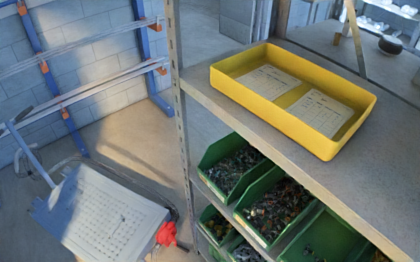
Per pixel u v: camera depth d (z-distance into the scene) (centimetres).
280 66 60.4
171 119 235.0
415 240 28.0
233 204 75.1
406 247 27.5
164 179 185.9
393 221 30.6
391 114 48.4
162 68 204.6
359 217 31.7
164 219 145.2
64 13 159.3
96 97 219.5
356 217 32.2
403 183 35.3
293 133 41.4
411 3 280.1
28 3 137.9
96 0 169.6
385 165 38.2
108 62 208.1
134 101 252.2
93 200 150.8
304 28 82.5
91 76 204.5
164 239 133.9
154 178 186.3
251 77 56.0
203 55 329.0
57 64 177.7
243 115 47.2
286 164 40.3
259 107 45.1
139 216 144.4
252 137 44.7
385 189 34.7
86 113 221.4
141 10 189.4
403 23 303.9
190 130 224.4
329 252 62.5
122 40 204.8
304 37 76.3
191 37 373.9
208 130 224.6
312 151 39.7
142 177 186.7
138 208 148.3
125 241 132.3
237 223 70.5
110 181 161.6
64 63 181.3
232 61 55.1
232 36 366.2
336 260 60.6
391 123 46.2
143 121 232.8
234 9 335.2
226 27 367.5
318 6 358.6
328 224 68.8
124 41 206.7
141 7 187.8
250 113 47.7
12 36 142.4
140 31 201.5
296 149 41.1
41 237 145.7
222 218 108.7
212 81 52.6
